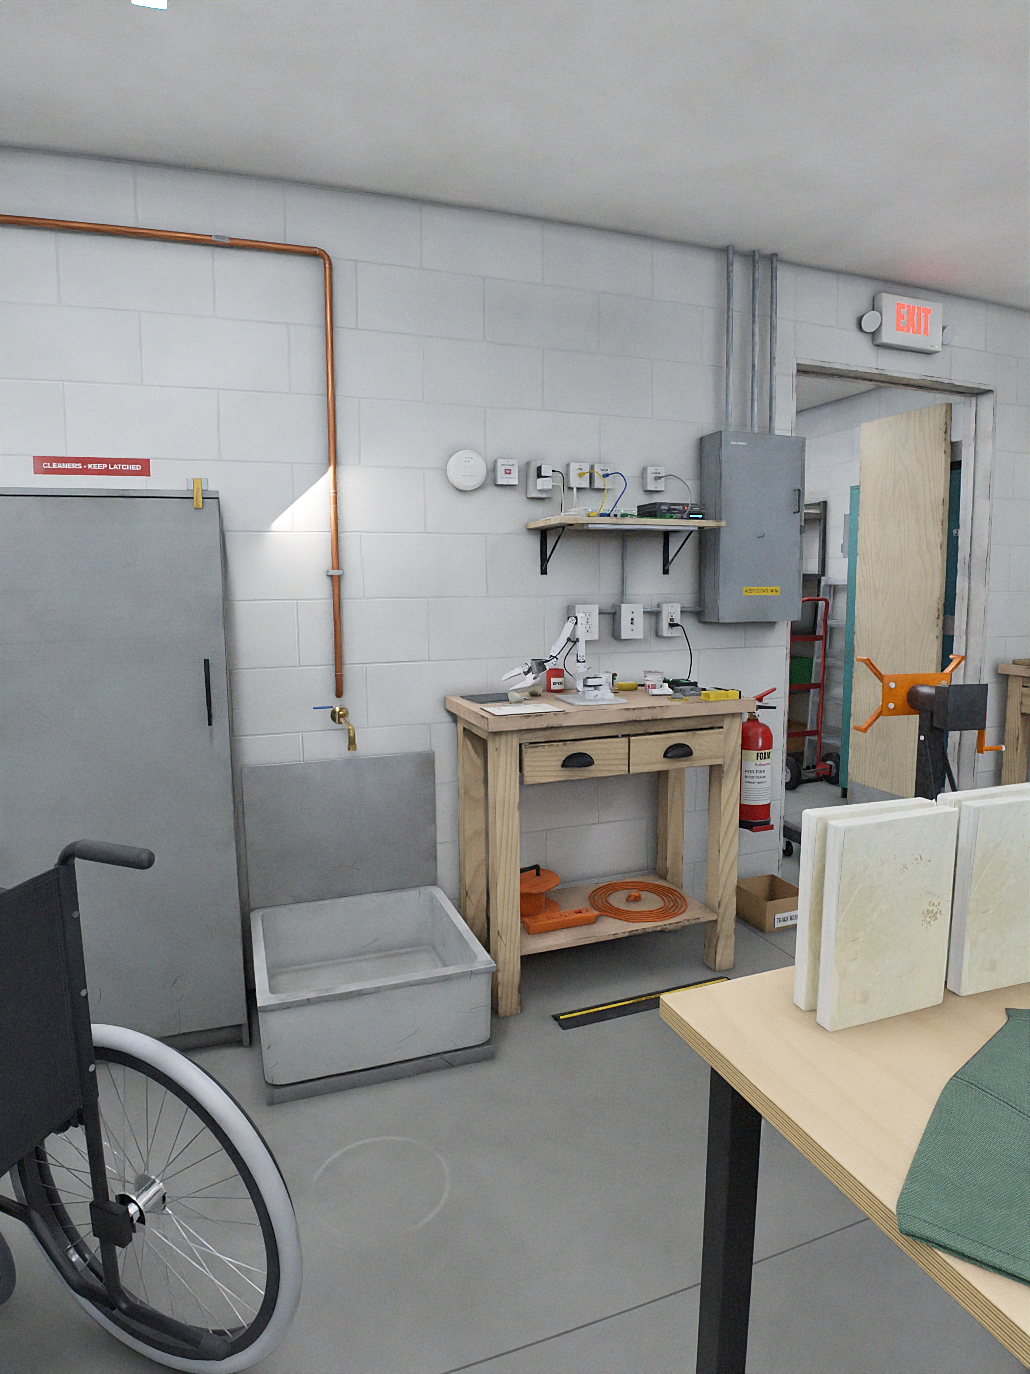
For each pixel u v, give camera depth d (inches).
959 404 161.93
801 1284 52.86
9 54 62.76
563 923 93.96
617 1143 67.88
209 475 87.33
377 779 97.53
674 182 87.85
